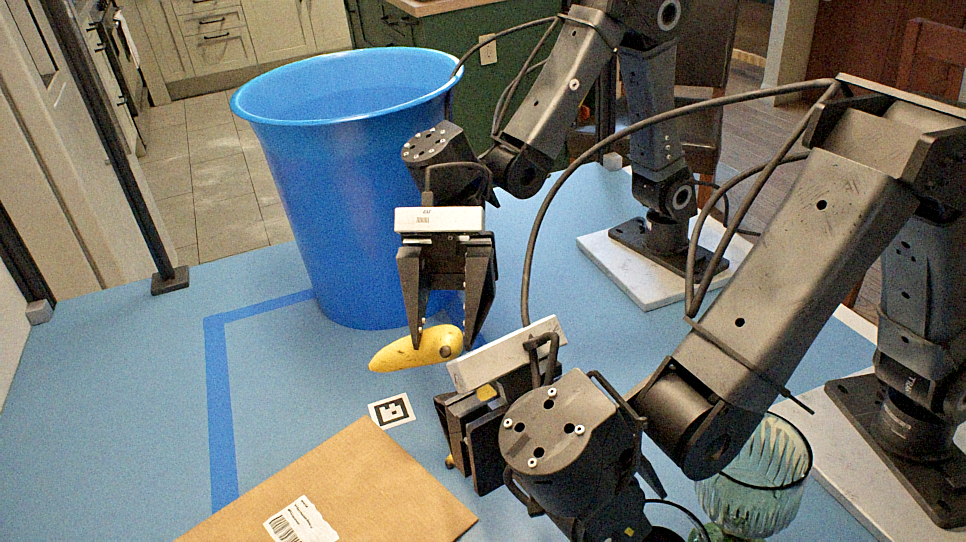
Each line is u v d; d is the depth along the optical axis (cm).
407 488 70.6
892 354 58.7
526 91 278.8
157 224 240.6
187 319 102.1
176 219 318.3
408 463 73.5
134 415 85.0
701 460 43.7
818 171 41.7
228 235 299.3
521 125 77.3
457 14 251.4
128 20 444.1
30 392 91.0
